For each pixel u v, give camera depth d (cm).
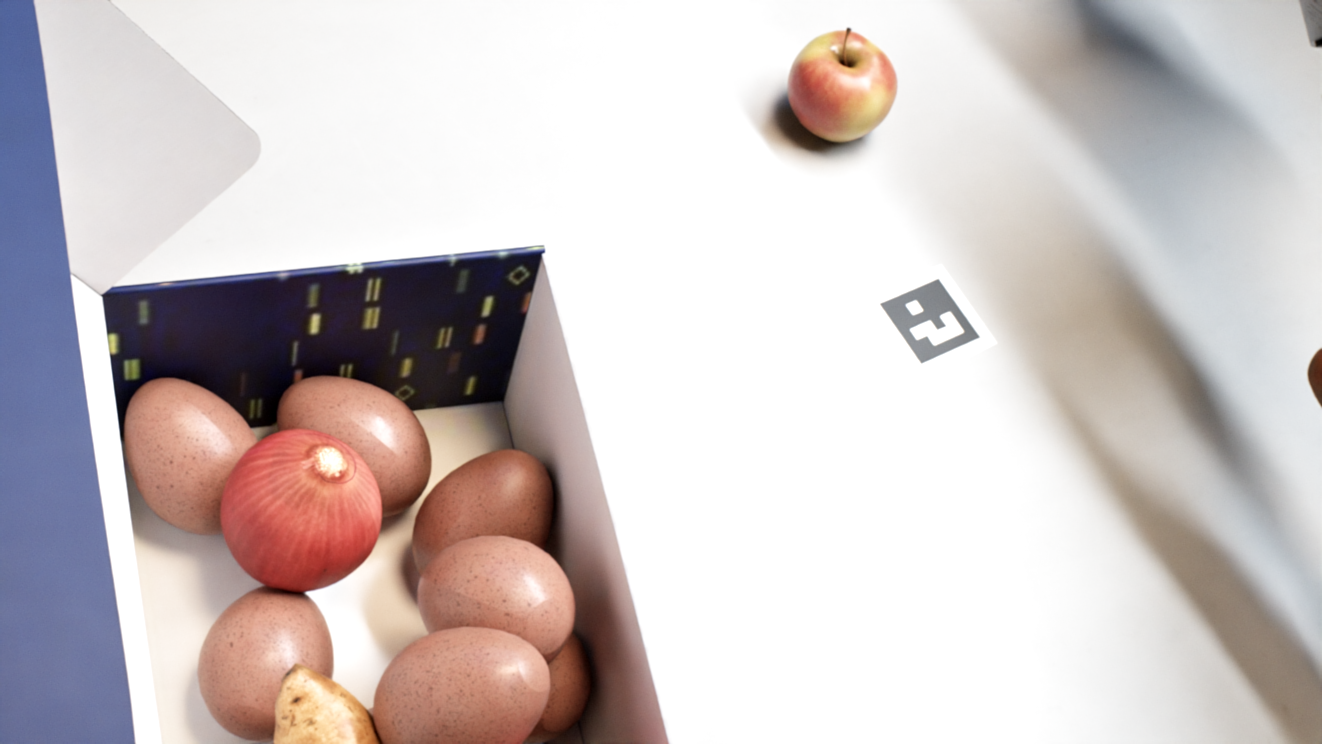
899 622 96.3
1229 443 103.6
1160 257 110.5
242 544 88.7
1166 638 96.5
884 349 105.4
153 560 95.3
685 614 95.9
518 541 85.3
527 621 82.4
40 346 63.3
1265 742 93.3
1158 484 101.8
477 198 109.0
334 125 111.1
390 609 94.8
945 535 99.3
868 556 98.3
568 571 92.1
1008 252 109.8
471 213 108.4
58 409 62.1
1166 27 121.1
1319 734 93.7
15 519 59.4
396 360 97.0
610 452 100.7
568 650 87.8
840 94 108.9
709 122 113.3
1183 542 99.8
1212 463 102.7
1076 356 106.1
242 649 87.0
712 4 118.5
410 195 108.8
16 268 64.7
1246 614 97.5
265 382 96.6
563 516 92.1
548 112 112.8
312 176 109.1
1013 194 112.2
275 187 108.5
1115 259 110.1
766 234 109.2
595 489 86.4
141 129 80.8
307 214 107.6
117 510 81.5
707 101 114.2
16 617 57.5
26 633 57.3
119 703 56.7
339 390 94.8
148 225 85.3
